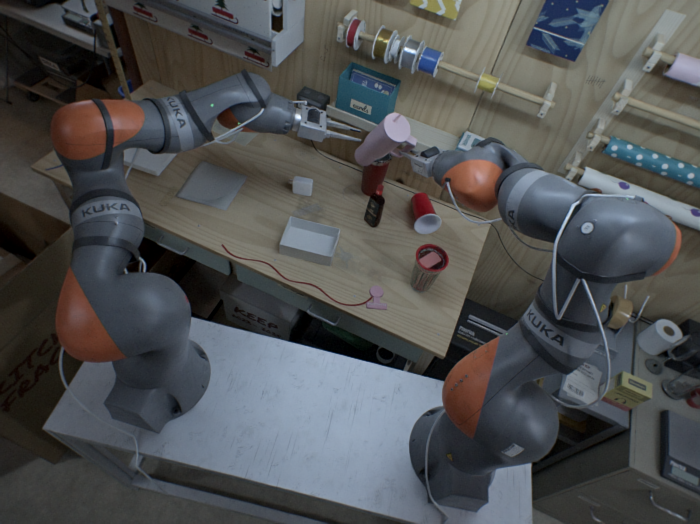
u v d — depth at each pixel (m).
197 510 1.826
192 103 1.141
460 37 1.288
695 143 1.245
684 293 1.610
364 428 1.269
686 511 1.476
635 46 1.139
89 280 0.924
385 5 1.308
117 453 1.903
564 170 1.451
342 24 1.318
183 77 1.831
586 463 1.659
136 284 0.939
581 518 1.871
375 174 1.595
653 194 1.323
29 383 1.515
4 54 2.851
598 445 1.632
